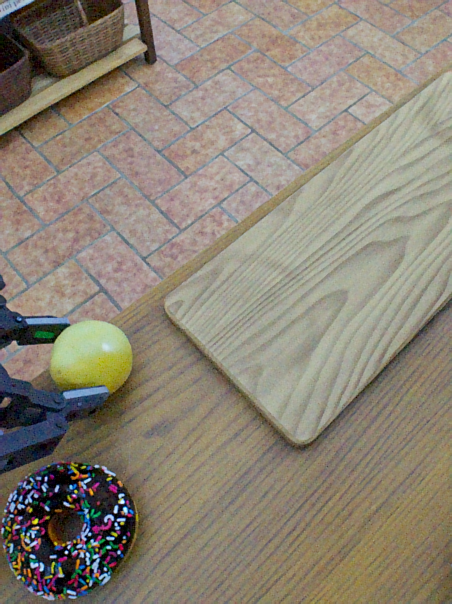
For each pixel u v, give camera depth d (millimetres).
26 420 327
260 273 439
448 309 439
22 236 1585
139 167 1709
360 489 372
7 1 1406
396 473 377
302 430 375
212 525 363
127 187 1670
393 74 1901
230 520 364
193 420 398
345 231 457
